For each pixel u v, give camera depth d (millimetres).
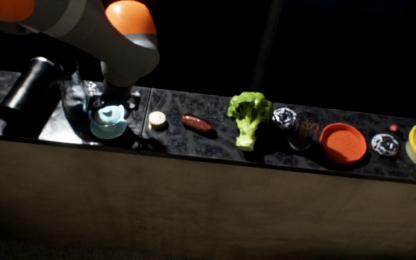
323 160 1284
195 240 1812
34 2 735
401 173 1288
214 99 1381
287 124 1316
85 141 1230
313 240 1741
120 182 1436
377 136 1329
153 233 1775
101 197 1534
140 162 1324
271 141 1305
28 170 1405
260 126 1335
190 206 1553
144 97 1353
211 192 1457
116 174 1393
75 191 1507
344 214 1535
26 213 1684
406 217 1527
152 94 1364
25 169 1400
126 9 946
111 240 1865
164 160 1307
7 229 1830
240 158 1255
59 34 837
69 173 1406
